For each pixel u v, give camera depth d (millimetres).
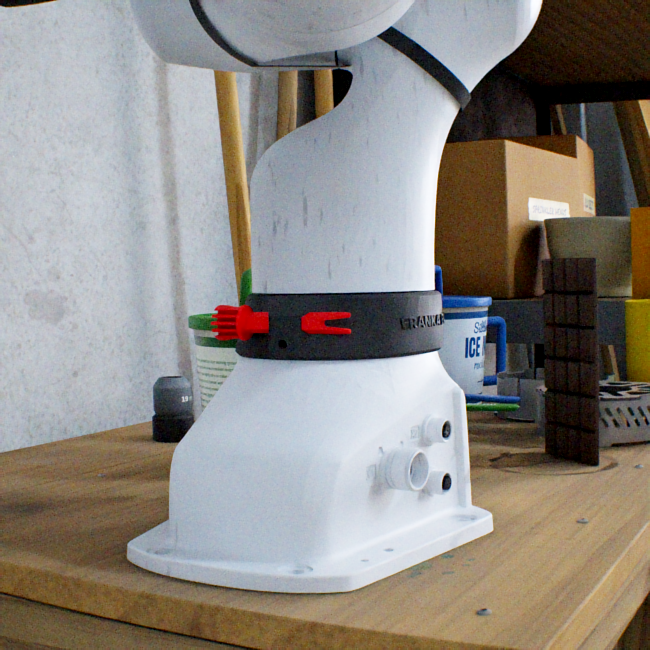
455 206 1376
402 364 583
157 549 547
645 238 1242
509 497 687
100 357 1049
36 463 842
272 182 596
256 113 1305
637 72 1963
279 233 594
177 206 1162
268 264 602
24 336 952
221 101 1112
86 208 1027
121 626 505
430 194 608
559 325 820
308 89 1423
